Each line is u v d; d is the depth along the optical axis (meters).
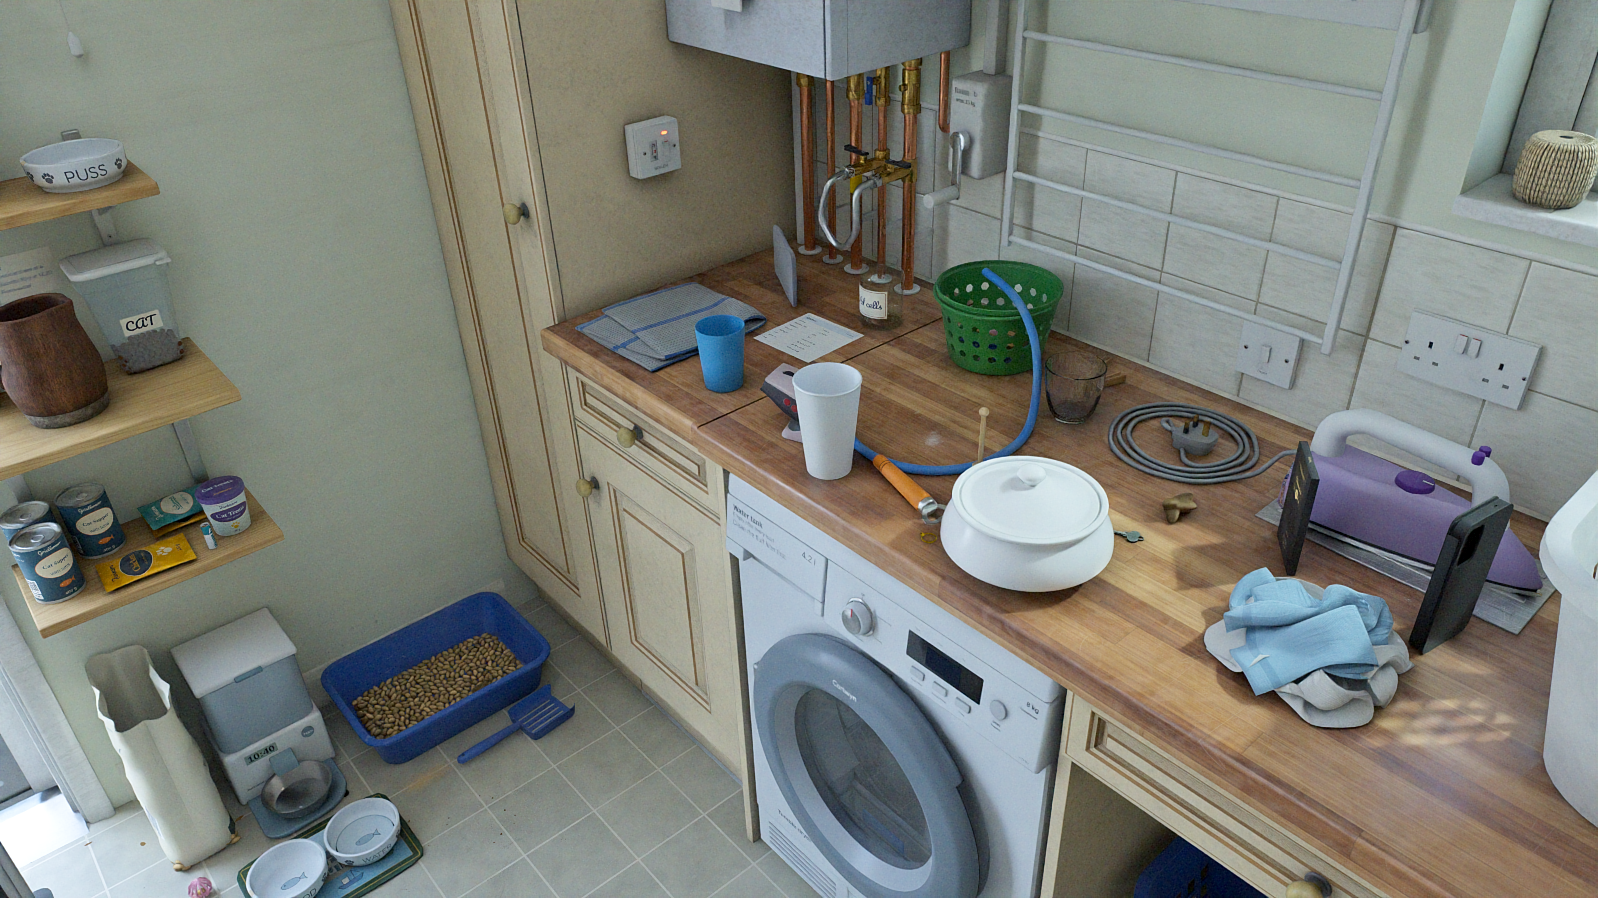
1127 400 1.621
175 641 2.146
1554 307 1.255
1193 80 1.483
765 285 2.015
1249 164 1.467
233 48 1.824
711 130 1.970
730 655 1.874
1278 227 1.469
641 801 2.168
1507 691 1.108
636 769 2.237
